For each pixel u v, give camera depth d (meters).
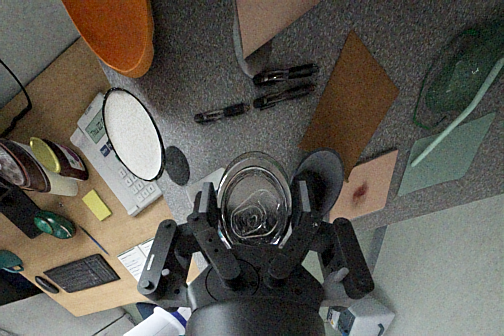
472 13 0.239
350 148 0.336
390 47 0.262
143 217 0.588
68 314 1.308
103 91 0.400
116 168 0.476
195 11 0.254
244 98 0.307
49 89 0.404
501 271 0.530
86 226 0.626
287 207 0.101
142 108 0.237
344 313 1.171
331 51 0.268
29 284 1.217
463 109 0.296
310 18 0.251
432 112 0.301
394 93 0.289
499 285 0.539
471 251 0.602
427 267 0.783
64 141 0.467
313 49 0.268
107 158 0.460
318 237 0.096
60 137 0.462
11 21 0.310
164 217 0.583
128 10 0.255
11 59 0.358
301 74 0.280
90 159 0.474
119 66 0.276
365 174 0.353
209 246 0.077
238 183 0.094
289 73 0.280
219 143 0.351
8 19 0.307
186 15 0.257
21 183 0.434
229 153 0.360
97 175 0.515
